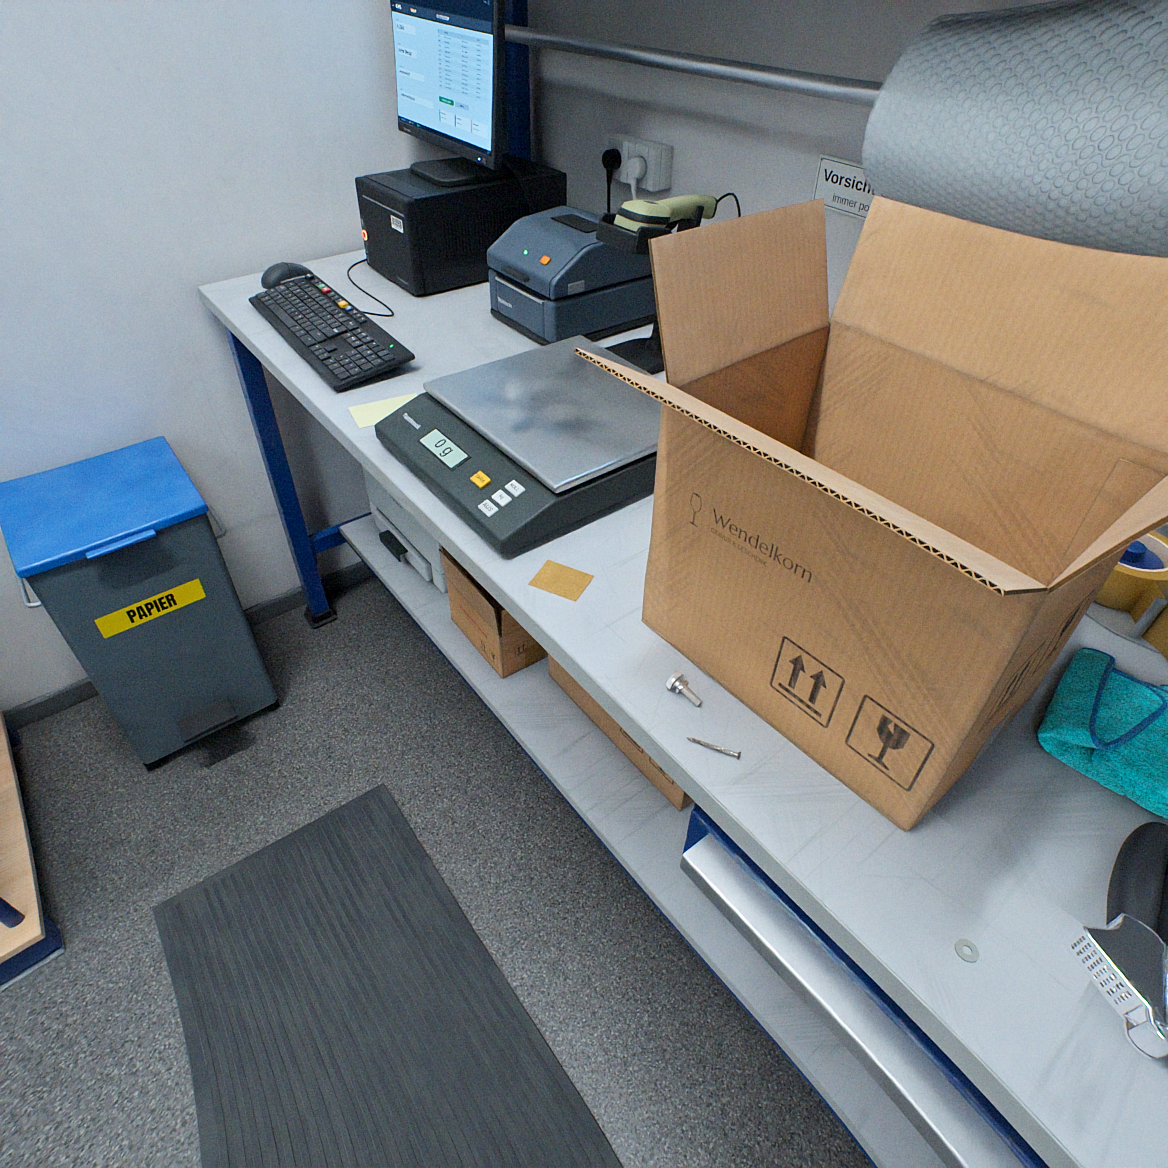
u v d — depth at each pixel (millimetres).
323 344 1221
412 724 1780
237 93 1361
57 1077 1250
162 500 1404
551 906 1457
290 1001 1306
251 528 1862
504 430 928
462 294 1447
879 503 429
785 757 654
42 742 1713
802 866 578
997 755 659
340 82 1451
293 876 1482
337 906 1441
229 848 1529
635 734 691
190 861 1504
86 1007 1310
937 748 535
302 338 1233
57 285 1348
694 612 699
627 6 1373
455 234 1398
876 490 754
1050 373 583
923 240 632
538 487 864
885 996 578
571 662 742
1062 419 585
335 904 1444
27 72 1226
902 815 593
